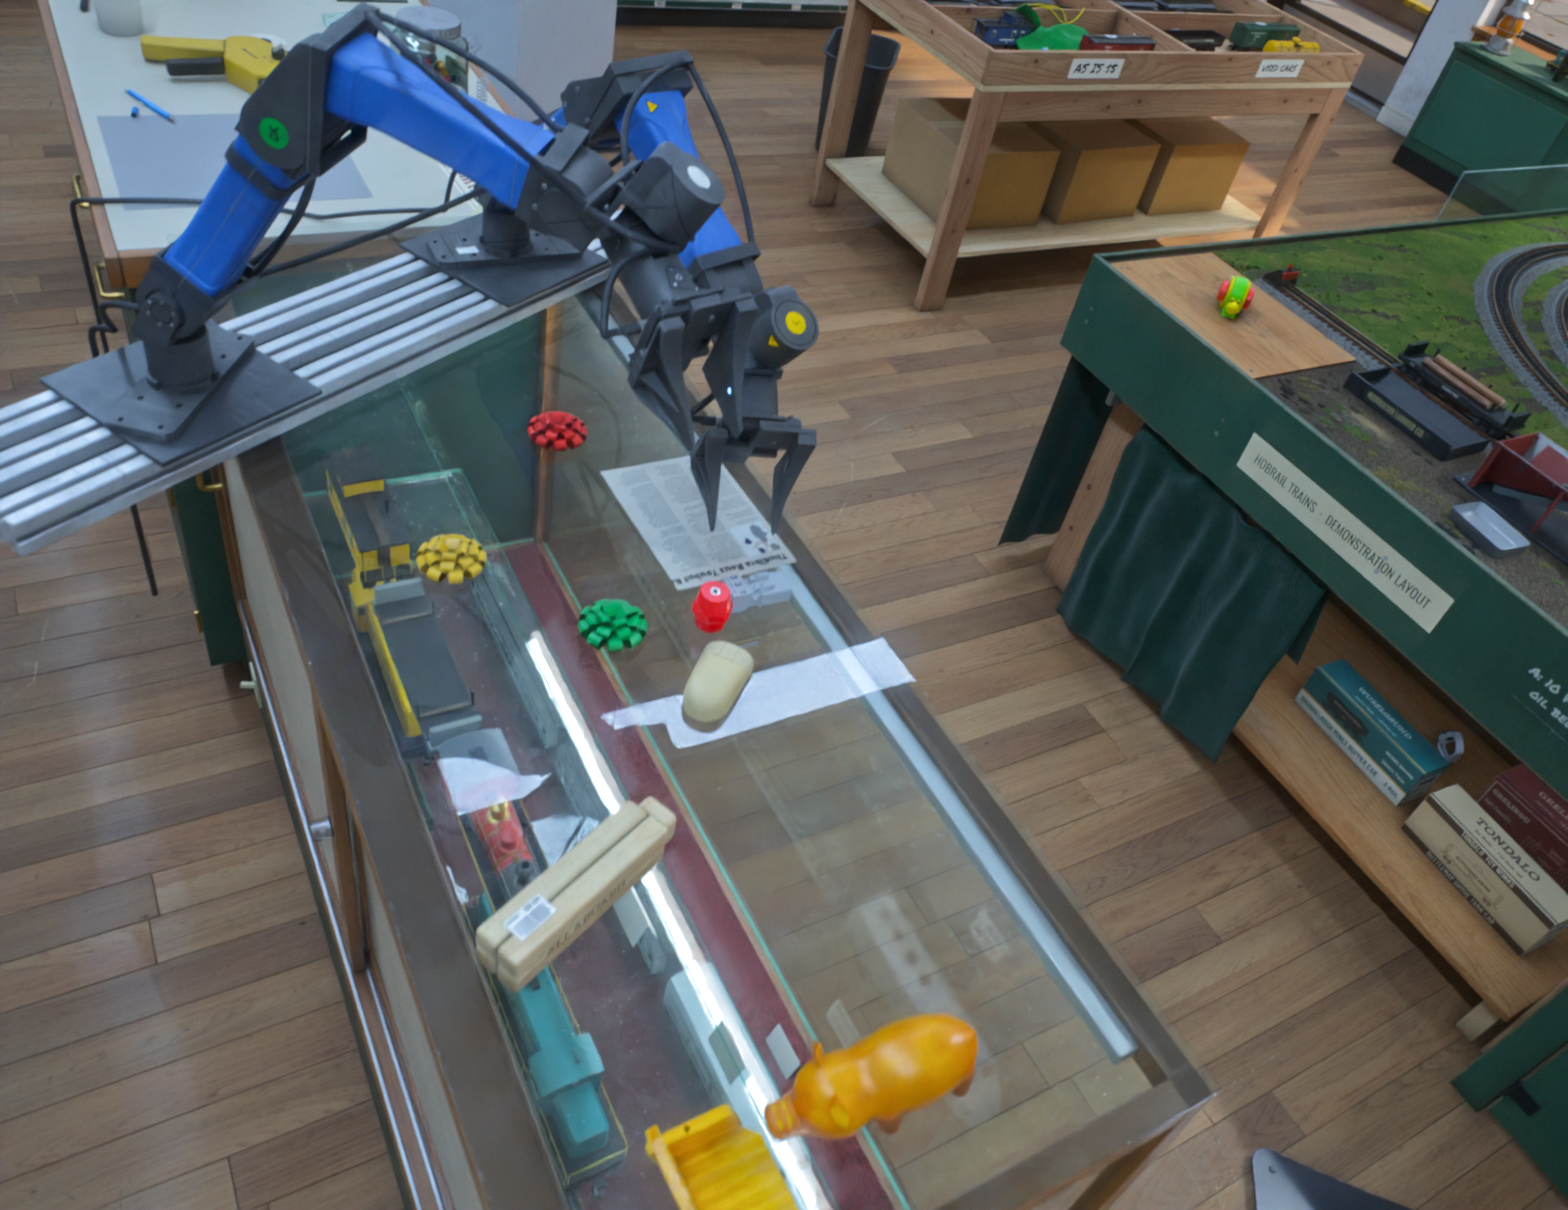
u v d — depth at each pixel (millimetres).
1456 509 1950
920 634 2693
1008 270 4136
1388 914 2363
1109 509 2583
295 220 1160
